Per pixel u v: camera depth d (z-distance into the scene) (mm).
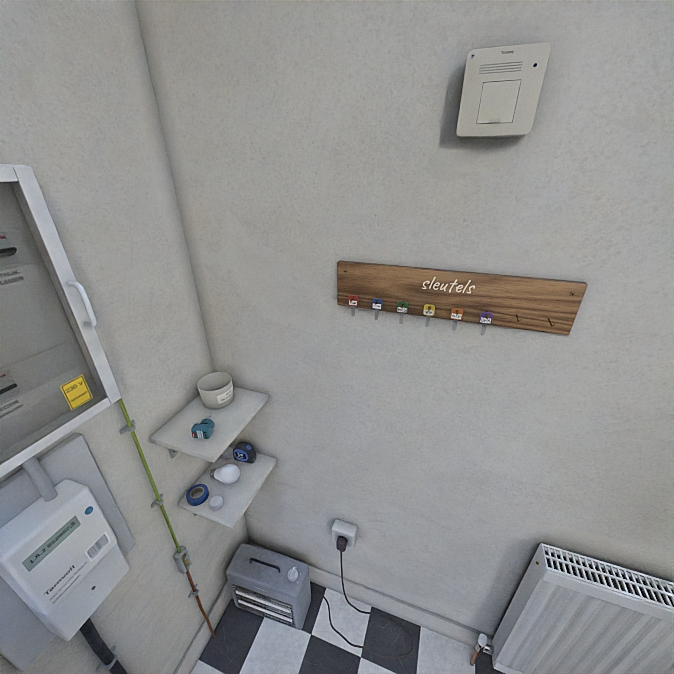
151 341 785
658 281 549
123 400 737
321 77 580
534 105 473
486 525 929
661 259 534
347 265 704
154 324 786
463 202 592
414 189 610
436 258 651
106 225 641
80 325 524
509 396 730
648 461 691
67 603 606
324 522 1191
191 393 946
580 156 511
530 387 705
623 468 716
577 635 867
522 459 792
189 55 637
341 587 1336
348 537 1110
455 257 639
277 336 877
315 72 580
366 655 1190
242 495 983
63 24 527
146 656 934
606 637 827
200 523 1083
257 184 707
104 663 779
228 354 970
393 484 981
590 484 760
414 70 532
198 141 708
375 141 596
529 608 883
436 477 911
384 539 1117
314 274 757
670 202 500
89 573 640
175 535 974
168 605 992
